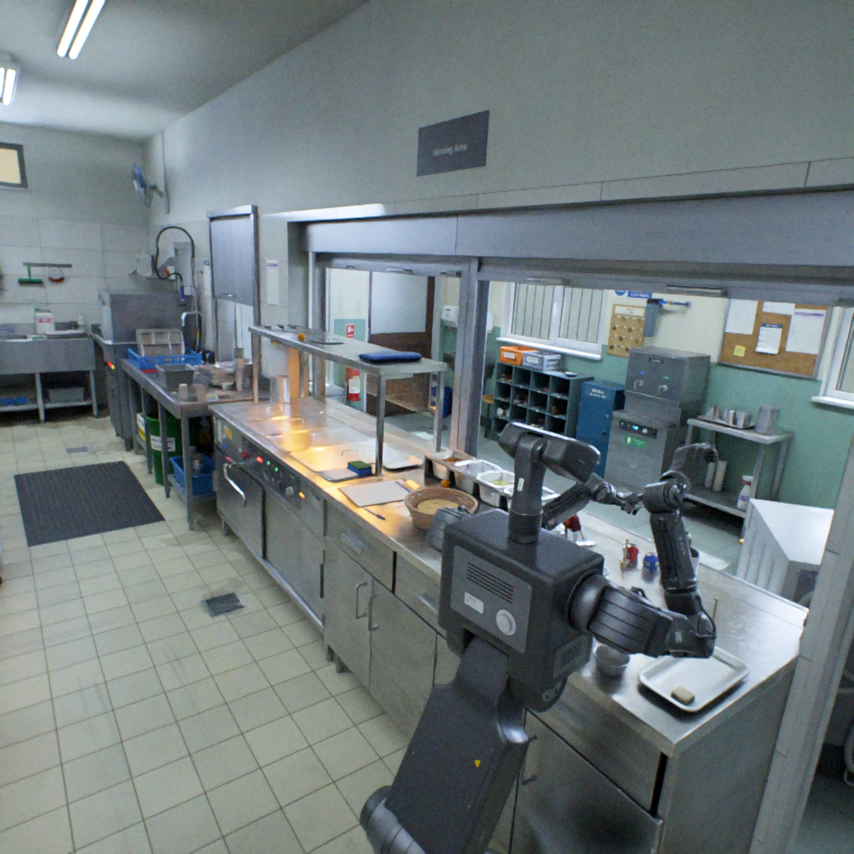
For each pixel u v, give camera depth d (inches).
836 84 52.52
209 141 191.58
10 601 124.39
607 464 201.27
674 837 53.48
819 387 163.96
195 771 85.92
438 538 52.11
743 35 58.26
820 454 165.64
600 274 83.54
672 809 51.60
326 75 125.52
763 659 60.01
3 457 207.83
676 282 74.43
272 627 120.33
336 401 160.56
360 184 119.38
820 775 91.06
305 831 77.79
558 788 60.99
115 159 262.12
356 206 121.61
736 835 63.64
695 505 197.48
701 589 72.96
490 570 44.44
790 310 167.16
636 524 179.82
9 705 96.37
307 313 159.09
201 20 122.85
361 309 268.50
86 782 83.22
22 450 215.90
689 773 51.82
